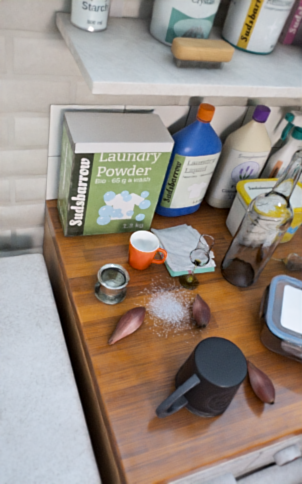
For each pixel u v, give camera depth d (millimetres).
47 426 689
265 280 937
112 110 860
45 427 687
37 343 786
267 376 734
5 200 934
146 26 719
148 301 830
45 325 815
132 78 572
